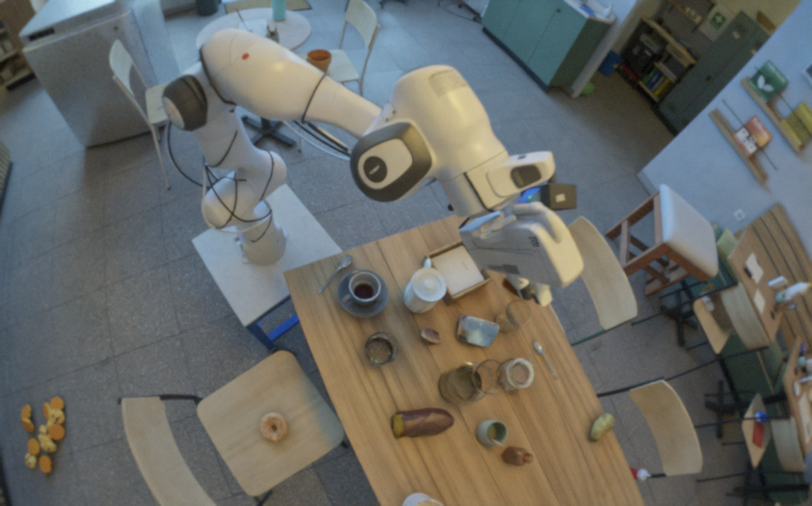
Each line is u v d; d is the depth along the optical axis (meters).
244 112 2.064
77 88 1.290
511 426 0.794
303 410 0.978
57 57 1.069
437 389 0.808
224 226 0.748
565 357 0.908
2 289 1.189
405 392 0.791
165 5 2.455
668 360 1.828
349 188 1.928
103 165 1.684
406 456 0.722
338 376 0.779
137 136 1.829
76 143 1.713
